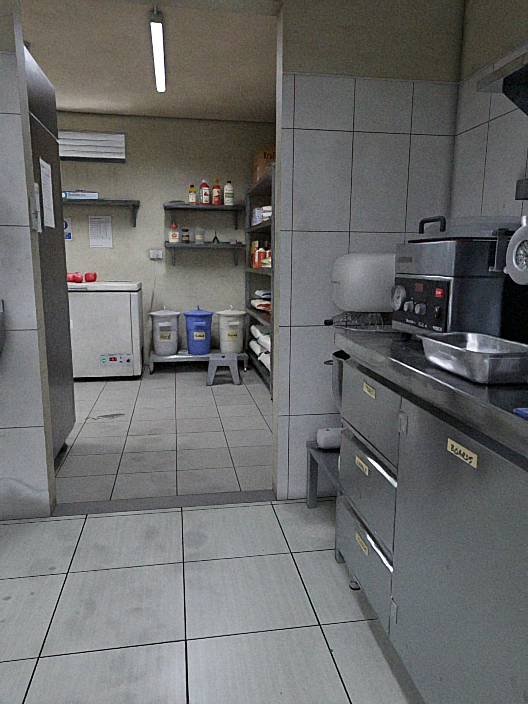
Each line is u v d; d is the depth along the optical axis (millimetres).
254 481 2619
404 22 2135
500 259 1249
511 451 869
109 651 1489
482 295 1276
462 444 982
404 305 1467
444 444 1047
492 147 1990
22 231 2034
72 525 2181
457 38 2181
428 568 1129
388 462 1329
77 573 1852
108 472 2718
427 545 1131
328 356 2332
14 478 2197
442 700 1086
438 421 1070
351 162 2197
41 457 2200
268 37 3223
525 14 1800
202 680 1389
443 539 1061
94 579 1818
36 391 2149
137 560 1932
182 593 1744
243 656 1473
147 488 2533
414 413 1176
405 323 1505
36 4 2842
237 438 3242
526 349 1017
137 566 1897
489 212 2016
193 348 5133
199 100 4509
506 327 1302
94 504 2366
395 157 2224
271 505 2366
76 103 4639
